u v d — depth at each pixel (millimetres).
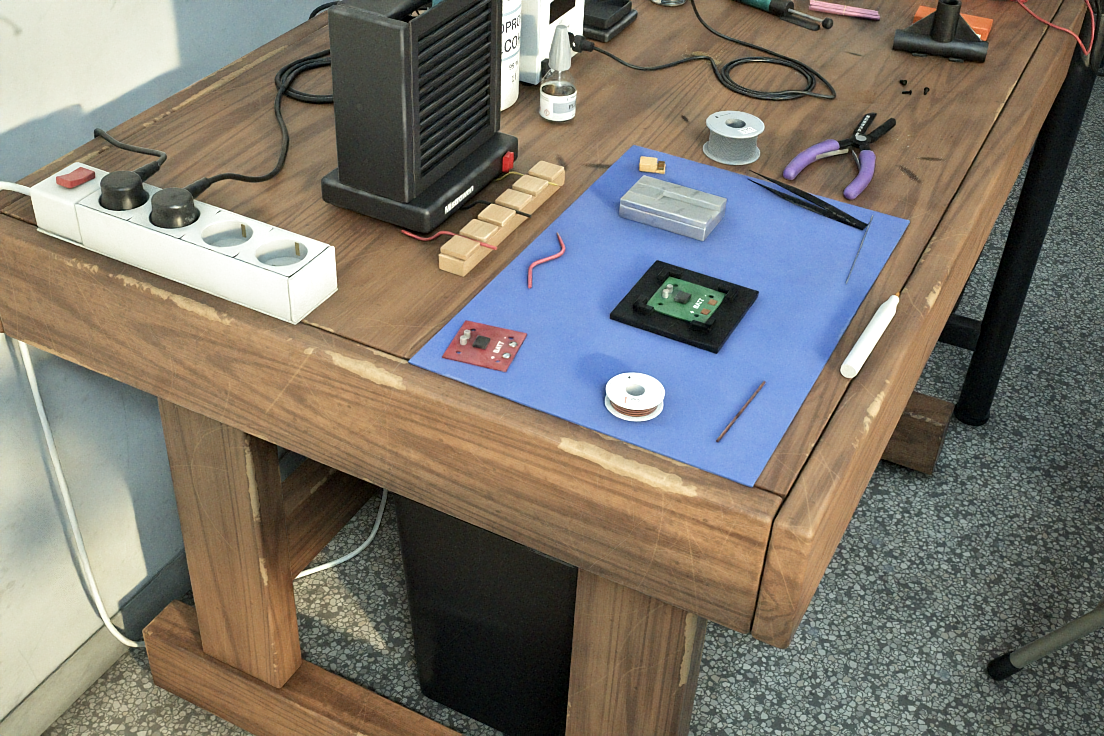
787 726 1588
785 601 869
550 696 1462
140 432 1528
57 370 1367
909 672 1663
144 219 1019
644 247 1091
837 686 1640
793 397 937
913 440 1921
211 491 1303
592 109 1298
